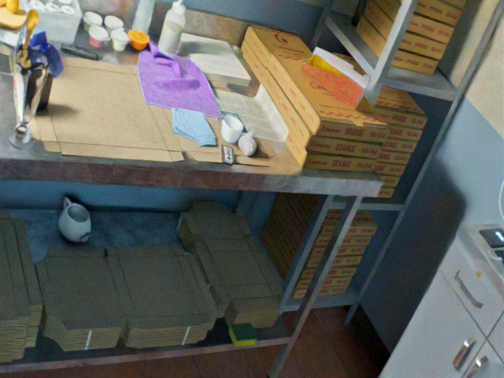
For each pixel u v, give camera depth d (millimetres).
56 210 2444
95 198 2577
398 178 2758
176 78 2029
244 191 2839
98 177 1622
